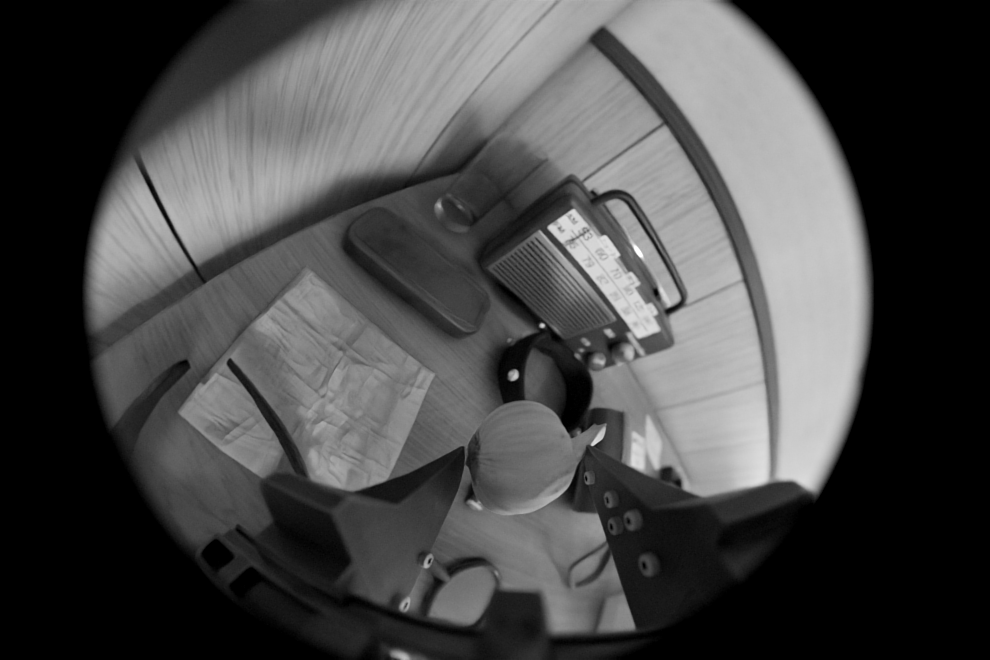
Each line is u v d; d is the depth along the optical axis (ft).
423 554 0.186
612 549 0.171
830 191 0.482
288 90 0.317
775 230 0.757
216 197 0.373
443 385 0.763
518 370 0.814
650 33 0.611
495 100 0.961
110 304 0.234
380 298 0.751
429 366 0.762
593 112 1.000
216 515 0.246
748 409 1.295
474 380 0.841
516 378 0.789
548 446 0.258
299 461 0.364
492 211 1.345
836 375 0.730
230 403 0.375
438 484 0.248
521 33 0.560
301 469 0.354
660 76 0.719
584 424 1.111
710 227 0.985
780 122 0.508
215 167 0.316
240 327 0.455
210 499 0.255
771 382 1.068
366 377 0.615
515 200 1.533
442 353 0.810
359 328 0.660
